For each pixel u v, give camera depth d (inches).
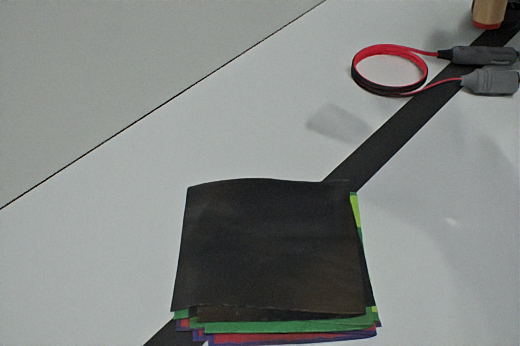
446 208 19.18
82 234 18.27
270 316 15.80
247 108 22.73
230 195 18.73
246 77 24.16
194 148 21.10
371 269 17.44
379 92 23.23
